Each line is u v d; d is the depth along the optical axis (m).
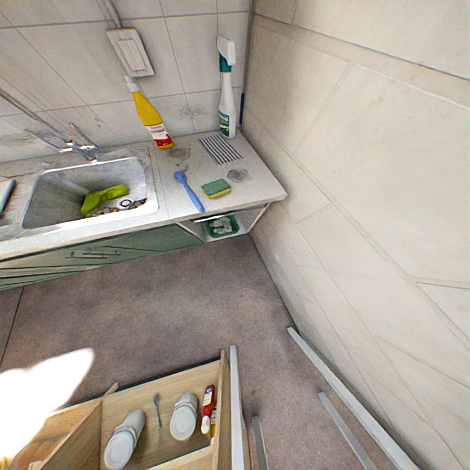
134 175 0.602
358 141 0.222
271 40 0.306
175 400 0.739
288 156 0.393
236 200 0.418
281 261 0.762
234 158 0.504
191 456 0.450
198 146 0.547
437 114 0.147
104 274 1.153
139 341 0.942
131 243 0.617
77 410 0.728
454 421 0.240
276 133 0.405
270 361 0.884
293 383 0.836
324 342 0.621
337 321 0.465
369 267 0.284
